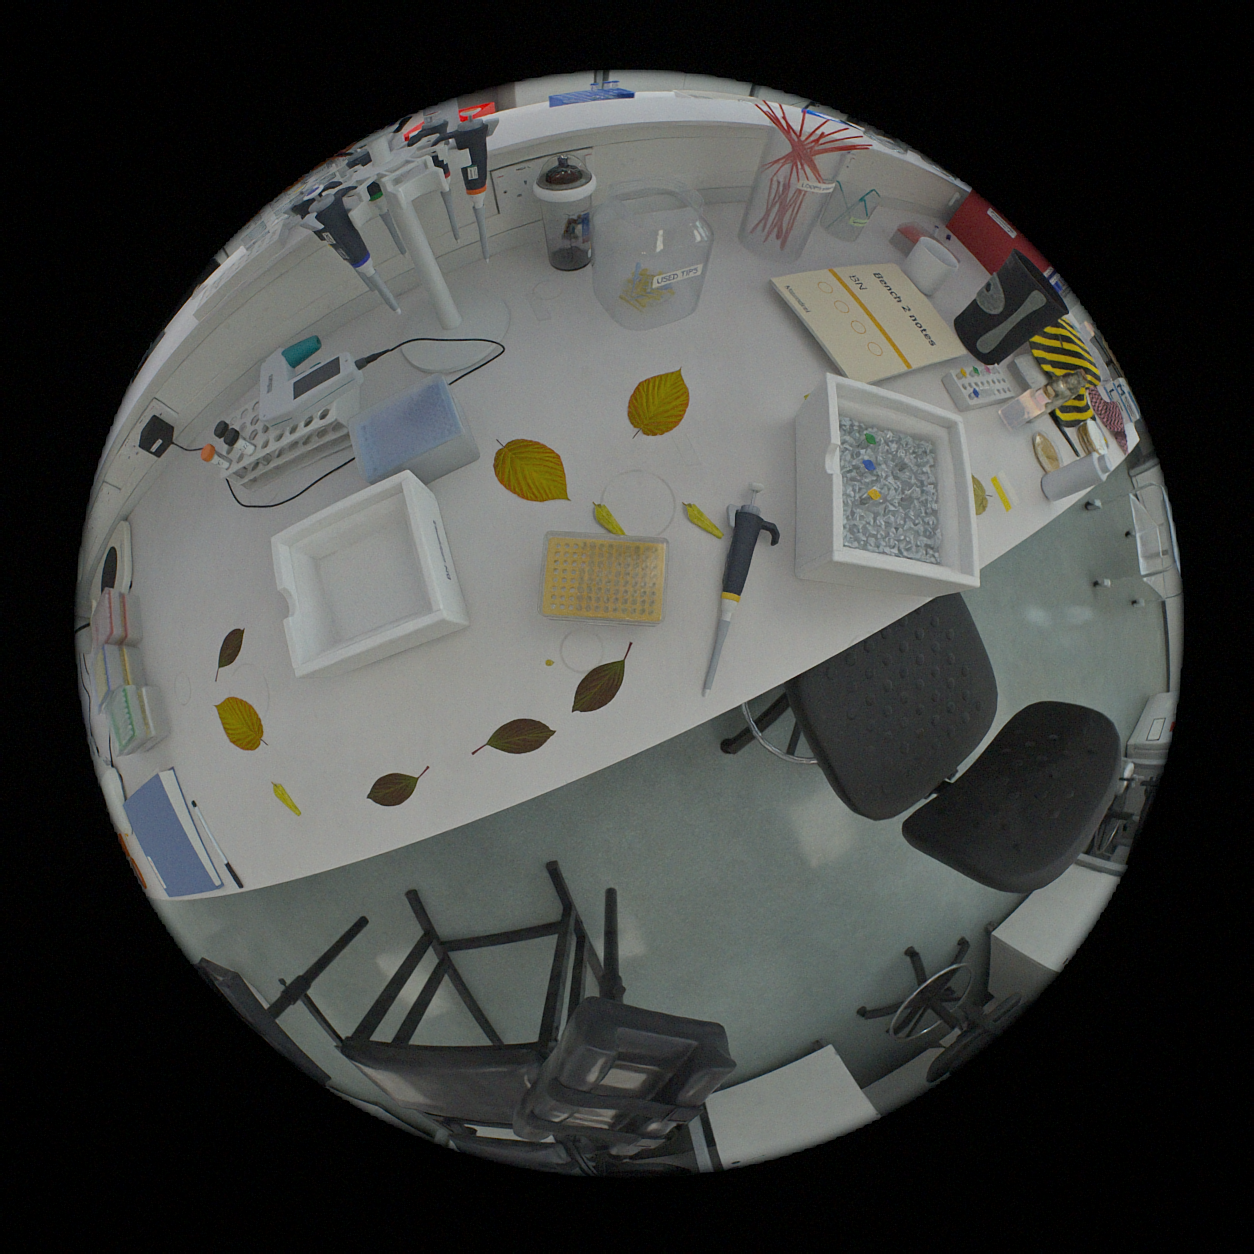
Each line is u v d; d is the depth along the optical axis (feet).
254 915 4.107
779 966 4.372
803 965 4.379
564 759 1.622
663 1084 1.313
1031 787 1.692
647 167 1.503
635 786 4.505
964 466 1.423
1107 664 4.878
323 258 1.262
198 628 1.591
